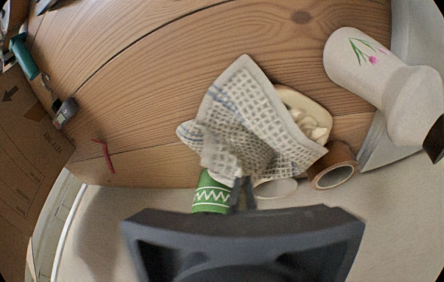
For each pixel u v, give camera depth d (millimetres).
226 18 118
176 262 57
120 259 288
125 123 234
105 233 362
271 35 126
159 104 202
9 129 101
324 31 108
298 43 126
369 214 197
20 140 136
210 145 132
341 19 91
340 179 238
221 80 166
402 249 94
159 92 188
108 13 102
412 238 89
